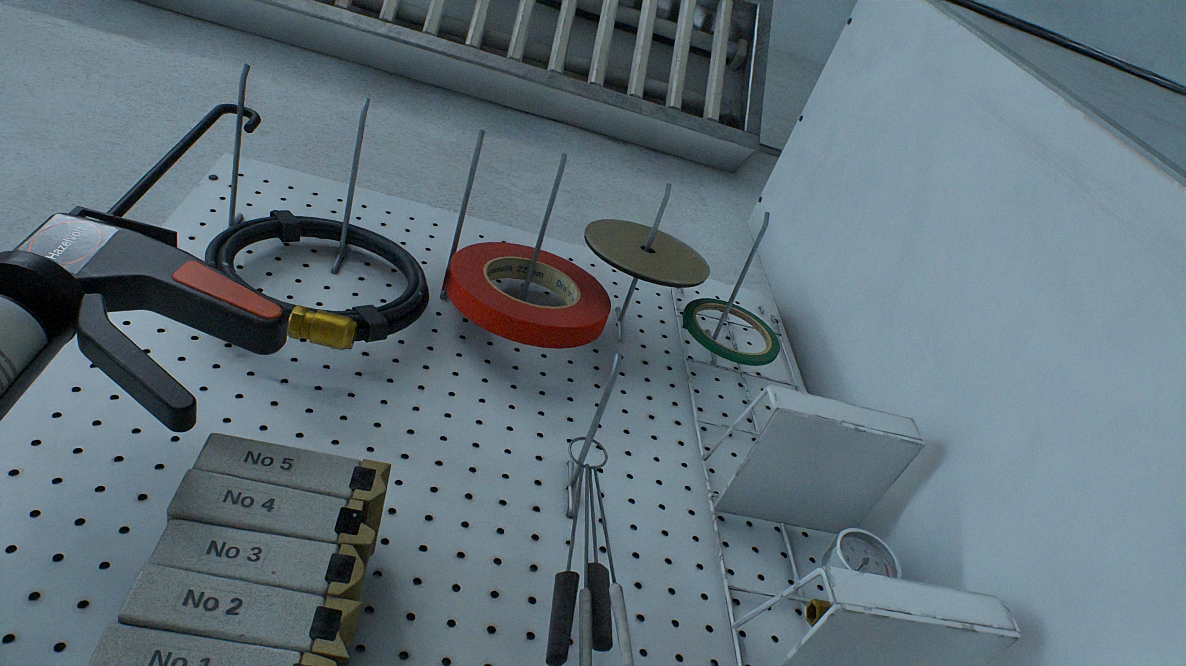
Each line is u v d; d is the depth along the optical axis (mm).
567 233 910
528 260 719
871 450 552
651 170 1135
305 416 544
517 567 502
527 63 1153
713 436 668
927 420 603
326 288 665
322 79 1031
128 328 555
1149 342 426
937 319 620
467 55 1048
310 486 411
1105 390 448
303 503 400
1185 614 371
